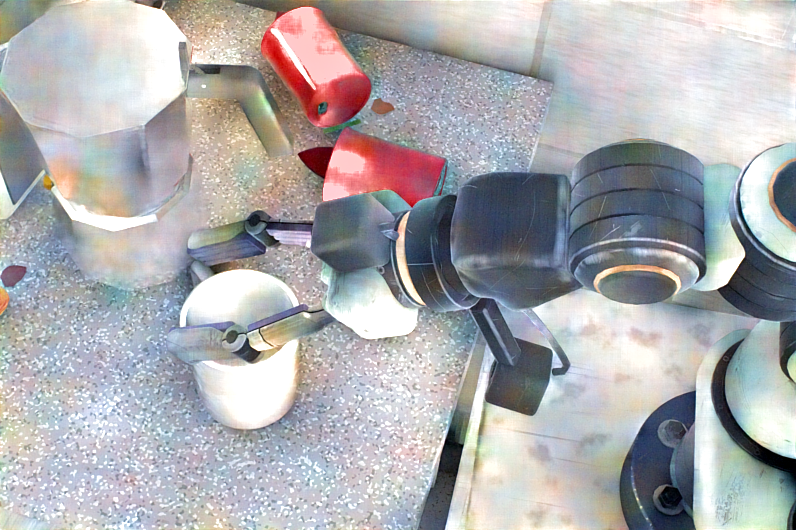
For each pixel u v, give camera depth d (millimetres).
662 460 940
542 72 1059
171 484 802
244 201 947
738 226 387
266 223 507
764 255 381
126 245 834
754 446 795
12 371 848
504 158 984
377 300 442
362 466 815
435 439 830
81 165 751
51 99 735
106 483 801
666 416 963
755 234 382
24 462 807
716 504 771
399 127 1000
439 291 435
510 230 414
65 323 873
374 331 462
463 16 1034
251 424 819
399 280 444
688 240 386
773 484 780
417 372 861
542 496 966
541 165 1162
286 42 972
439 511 1759
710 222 396
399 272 443
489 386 497
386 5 1053
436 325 885
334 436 828
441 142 992
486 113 1013
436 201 441
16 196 909
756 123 1028
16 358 855
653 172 392
